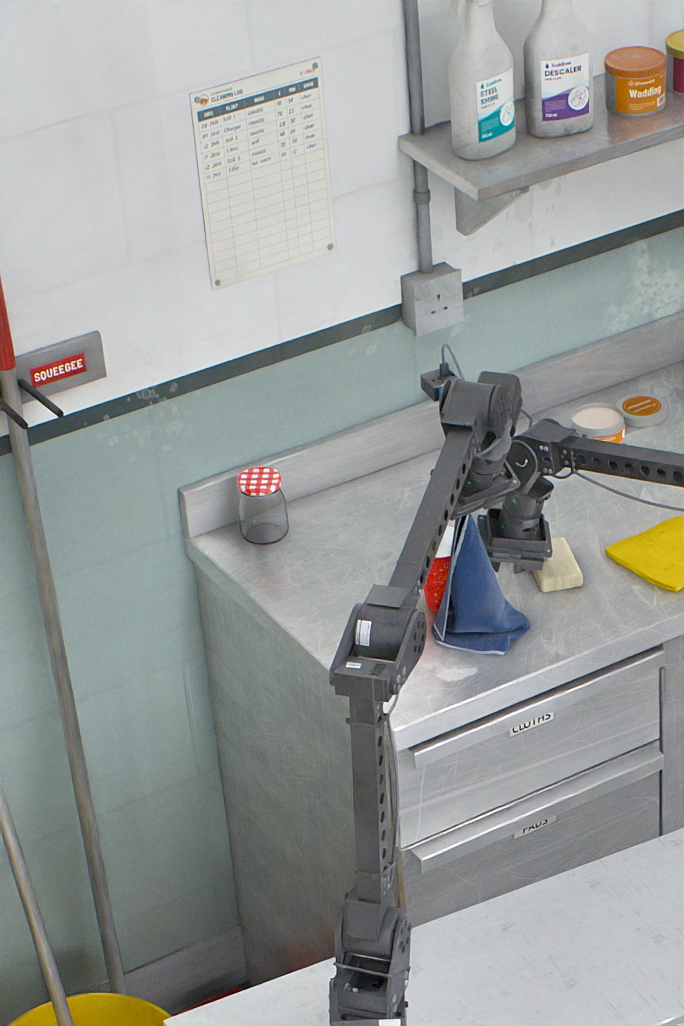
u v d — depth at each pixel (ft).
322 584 13.184
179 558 13.664
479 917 12.228
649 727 13.313
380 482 13.890
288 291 13.174
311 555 13.386
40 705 13.669
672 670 13.187
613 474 12.214
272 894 14.566
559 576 13.039
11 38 11.686
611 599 13.000
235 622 13.514
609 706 13.075
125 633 13.726
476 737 12.533
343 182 13.017
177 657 13.994
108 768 14.130
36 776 13.894
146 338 12.867
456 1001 11.802
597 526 13.500
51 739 13.822
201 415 13.277
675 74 13.227
